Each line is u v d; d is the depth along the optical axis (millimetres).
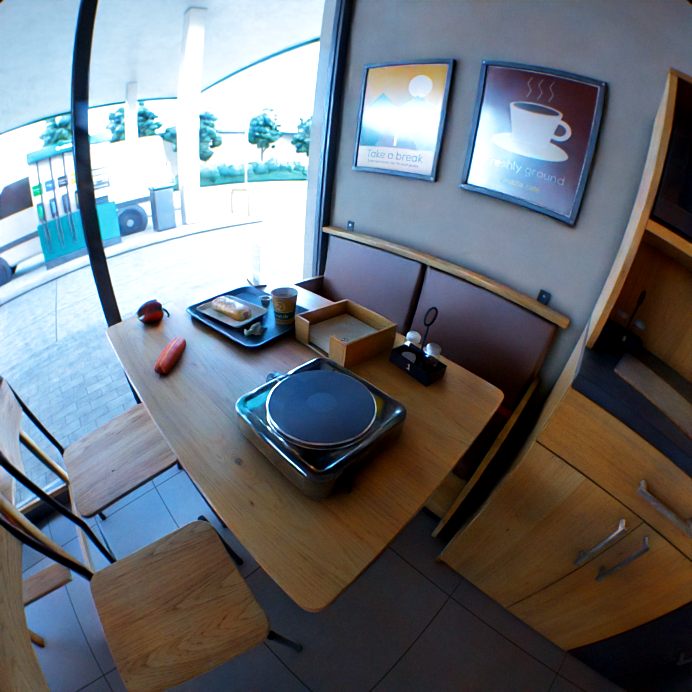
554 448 565
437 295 1147
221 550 654
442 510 1134
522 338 977
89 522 1026
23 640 227
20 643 215
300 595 361
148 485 1223
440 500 1117
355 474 498
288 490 479
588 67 336
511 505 713
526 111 572
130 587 538
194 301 956
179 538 655
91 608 774
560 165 615
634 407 415
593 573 582
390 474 521
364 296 1393
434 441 587
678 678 366
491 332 1053
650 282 586
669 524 393
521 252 880
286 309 818
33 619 641
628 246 413
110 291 844
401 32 598
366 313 834
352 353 709
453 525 1249
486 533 822
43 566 815
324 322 833
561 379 798
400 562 1115
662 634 427
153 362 689
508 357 1041
